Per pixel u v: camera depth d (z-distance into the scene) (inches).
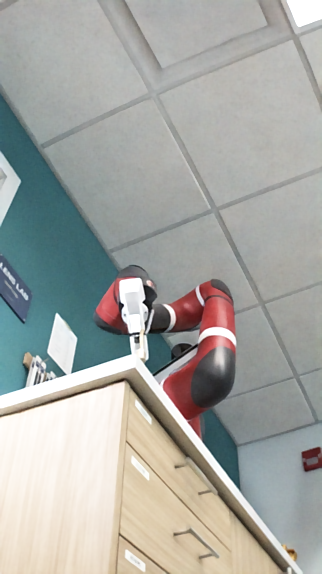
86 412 37.95
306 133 90.70
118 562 28.96
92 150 94.08
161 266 108.77
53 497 33.44
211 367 57.60
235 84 86.03
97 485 32.67
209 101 88.04
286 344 120.72
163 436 41.37
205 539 41.56
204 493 43.45
